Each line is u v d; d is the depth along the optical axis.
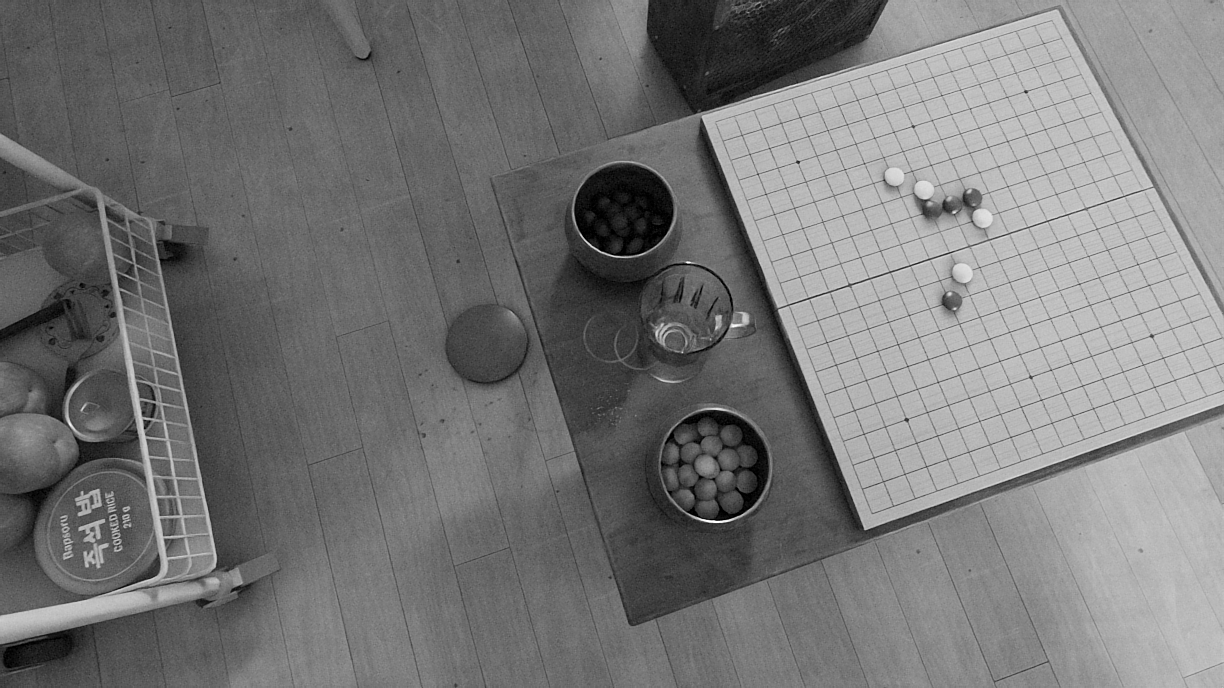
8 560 0.750
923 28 1.054
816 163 0.718
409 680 0.849
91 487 0.728
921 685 0.850
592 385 0.683
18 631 0.523
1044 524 0.892
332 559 0.880
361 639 0.859
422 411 0.923
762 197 0.710
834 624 0.865
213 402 0.925
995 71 0.743
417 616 0.866
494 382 0.932
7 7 1.058
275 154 1.005
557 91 1.029
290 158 1.004
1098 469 0.908
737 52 0.975
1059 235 0.701
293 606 0.868
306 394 0.927
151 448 0.777
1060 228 0.703
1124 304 0.685
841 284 0.689
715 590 0.641
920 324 0.680
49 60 1.038
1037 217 0.706
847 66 1.040
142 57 1.040
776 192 0.711
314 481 0.902
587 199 0.702
